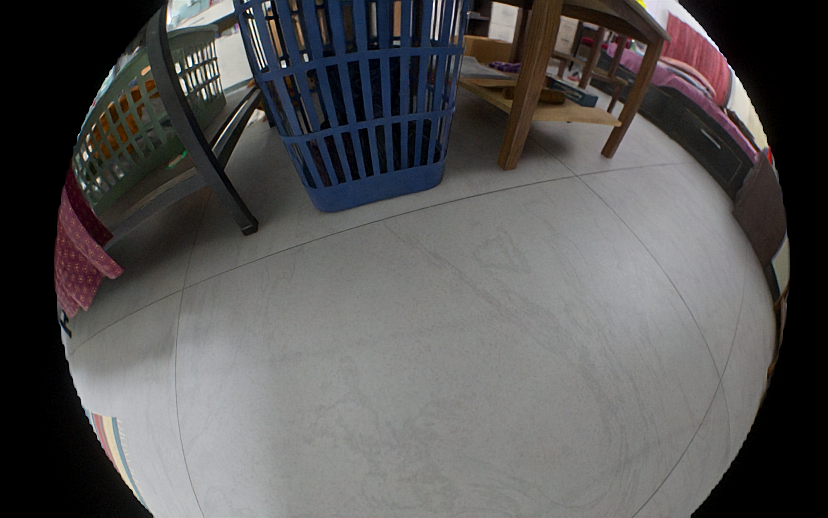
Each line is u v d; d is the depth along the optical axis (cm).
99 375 14.9
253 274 31.7
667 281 32.2
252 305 28.8
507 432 21.2
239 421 20.0
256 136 60.8
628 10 17.0
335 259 33.5
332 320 28.3
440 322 28.6
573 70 201.0
